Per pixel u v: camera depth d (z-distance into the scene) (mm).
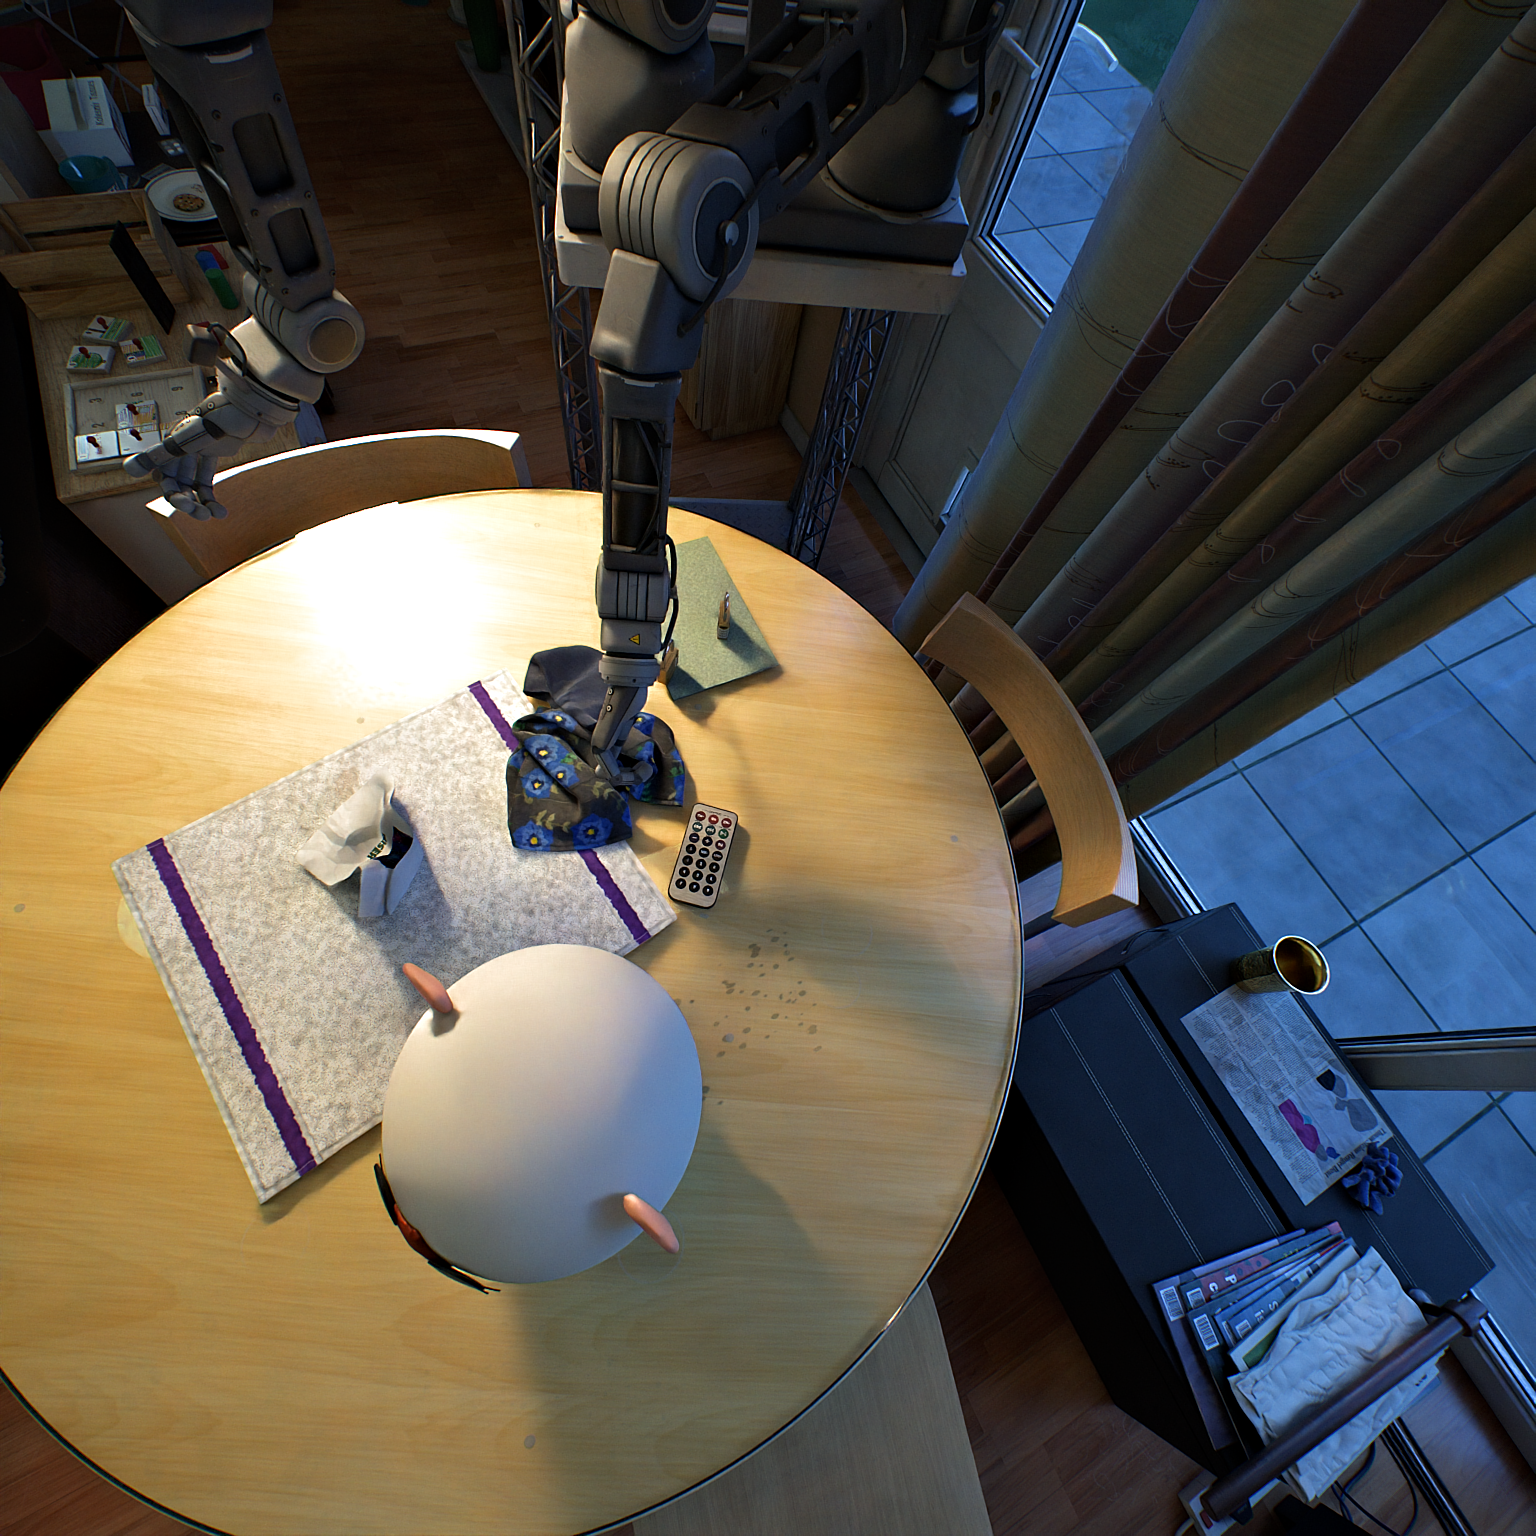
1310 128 729
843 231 754
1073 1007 1289
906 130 695
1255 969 1292
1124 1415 1312
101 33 2669
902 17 580
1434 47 617
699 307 577
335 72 2757
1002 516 1403
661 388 601
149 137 1678
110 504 1306
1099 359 1104
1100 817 964
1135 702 1098
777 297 793
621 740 818
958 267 794
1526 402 617
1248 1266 1138
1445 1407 1382
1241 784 1923
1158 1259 1139
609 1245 523
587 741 877
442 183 2557
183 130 504
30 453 1275
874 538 2120
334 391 2090
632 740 875
